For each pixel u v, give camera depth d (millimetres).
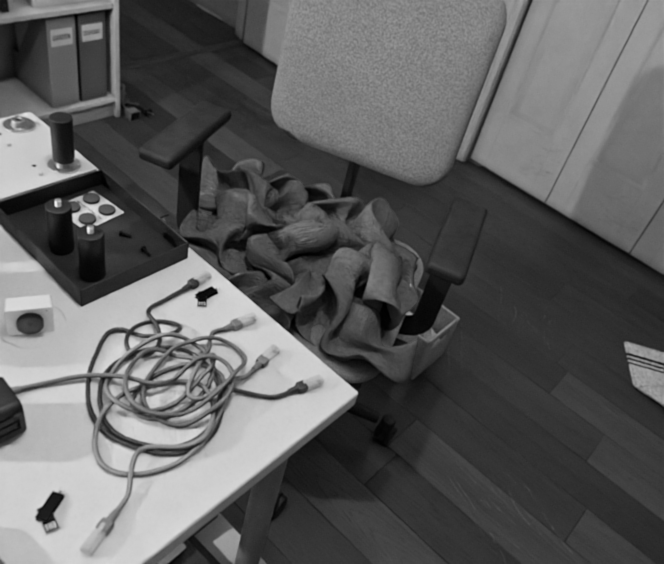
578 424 1790
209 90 2760
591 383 1919
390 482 1533
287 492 1459
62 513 617
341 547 1391
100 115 2419
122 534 614
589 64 2291
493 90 2553
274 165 2434
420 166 1366
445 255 1095
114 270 865
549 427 1760
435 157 1346
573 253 2410
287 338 841
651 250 2398
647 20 2114
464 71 1243
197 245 1224
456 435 1675
